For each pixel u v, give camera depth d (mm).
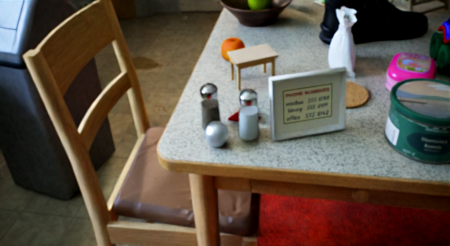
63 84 852
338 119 684
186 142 686
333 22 948
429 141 580
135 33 3257
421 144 589
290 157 634
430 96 612
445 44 808
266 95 802
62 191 1619
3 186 1767
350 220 1479
